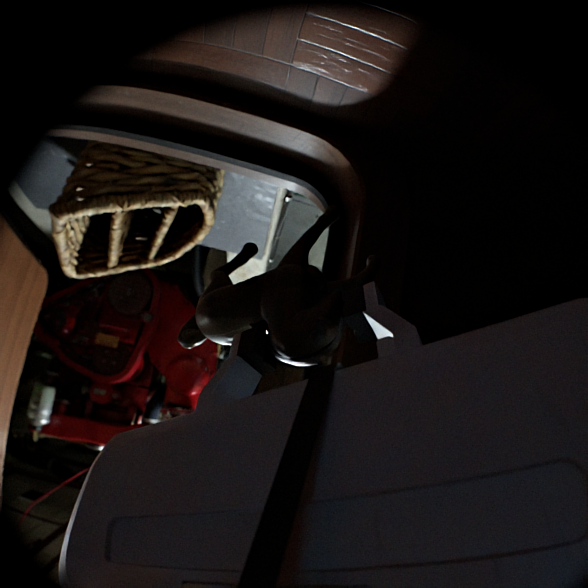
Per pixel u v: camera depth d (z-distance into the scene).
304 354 0.124
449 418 0.071
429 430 0.071
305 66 0.217
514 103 0.211
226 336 0.167
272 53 0.208
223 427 0.103
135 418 1.247
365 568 0.063
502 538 0.055
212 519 0.087
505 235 0.313
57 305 1.079
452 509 0.062
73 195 0.382
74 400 1.205
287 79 0.230
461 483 0.064
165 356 1.249
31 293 0.665
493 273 0.315
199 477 0.095
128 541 0.097
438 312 0.287
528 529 0.054
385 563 0.062
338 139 0.271
